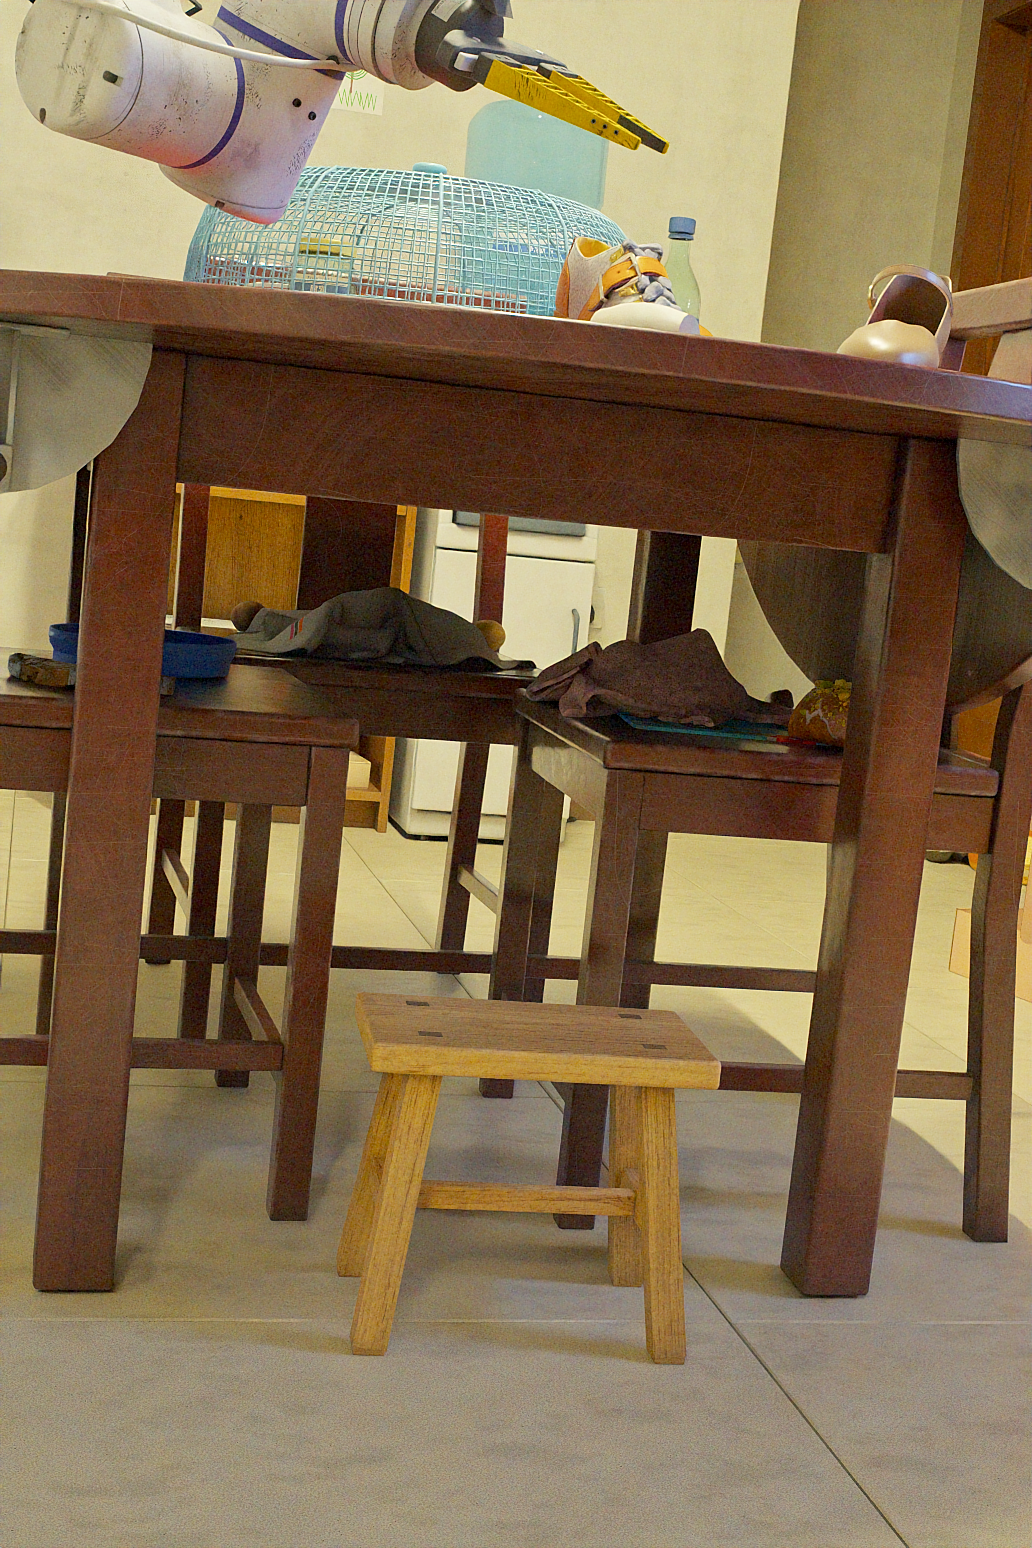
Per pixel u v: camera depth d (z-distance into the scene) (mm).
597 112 1340
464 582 3738
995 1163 1903
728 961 3040
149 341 1425
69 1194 1564
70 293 1268
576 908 3326
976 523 1614
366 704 2281
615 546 4221
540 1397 1484
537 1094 2250
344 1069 2270
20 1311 1540
